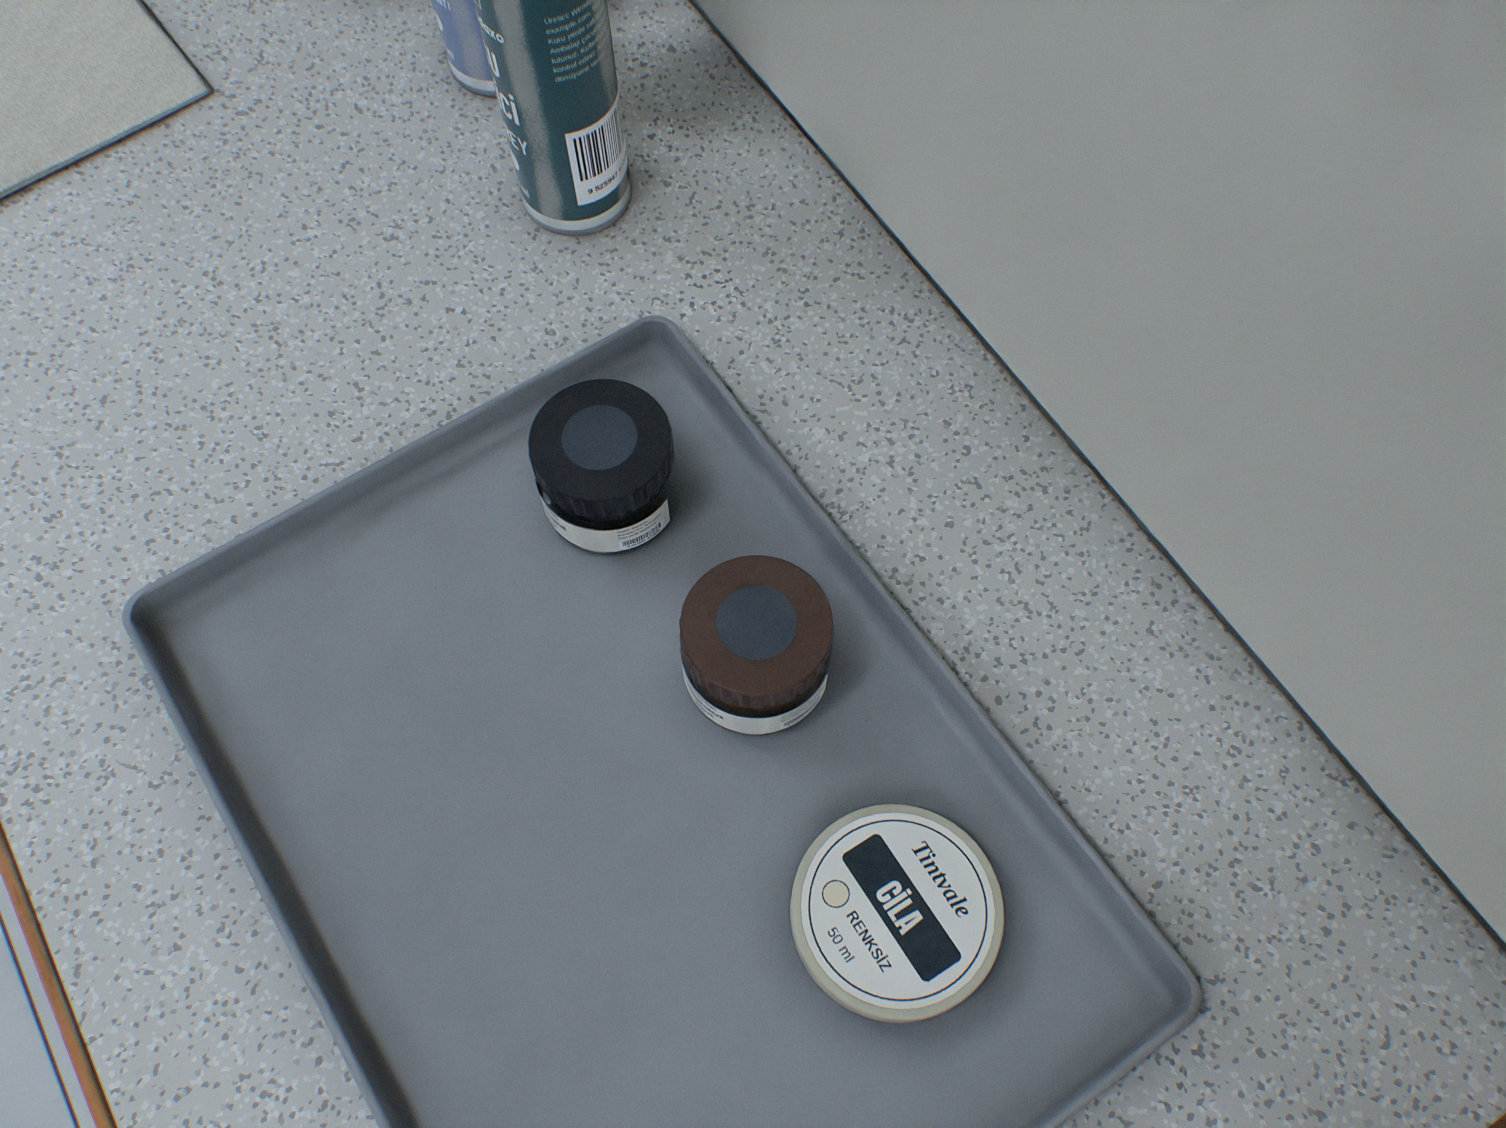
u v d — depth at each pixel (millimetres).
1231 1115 419
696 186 591
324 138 604
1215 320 383
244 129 607
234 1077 425
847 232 579
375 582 499
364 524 511
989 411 538
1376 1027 431
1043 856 452
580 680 482
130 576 505
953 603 499
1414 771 409
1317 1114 419
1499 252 284
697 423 531
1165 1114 419
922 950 418
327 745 471
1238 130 335
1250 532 422
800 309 561
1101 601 500
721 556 504
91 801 466
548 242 577
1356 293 328
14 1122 1245
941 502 519
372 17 639
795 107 563
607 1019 429
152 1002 435
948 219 494
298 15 640
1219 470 420
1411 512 351
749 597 442
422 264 572
